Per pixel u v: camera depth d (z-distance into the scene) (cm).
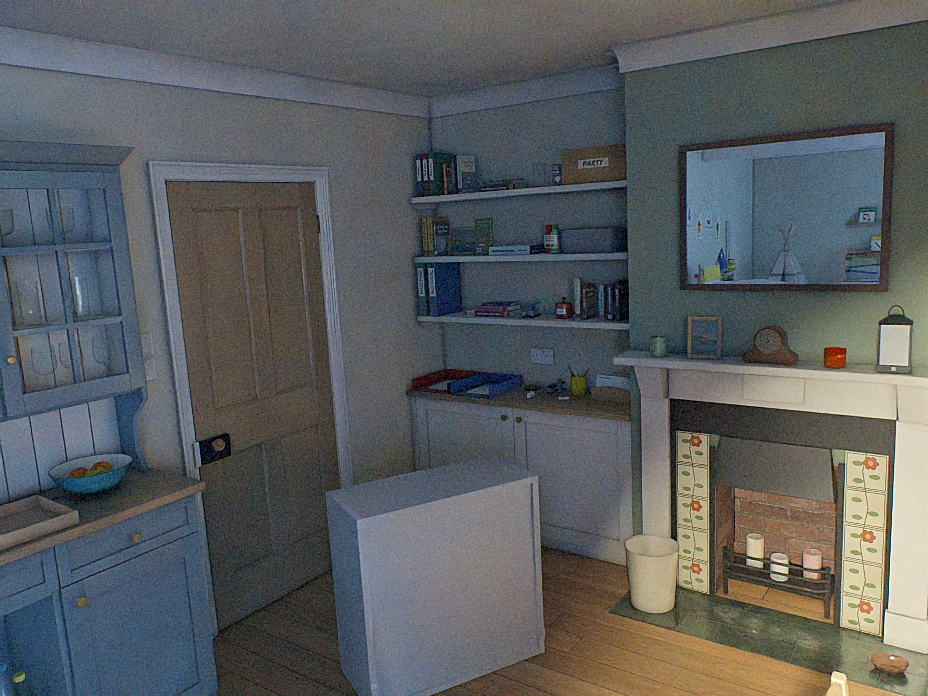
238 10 240.3
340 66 331.8
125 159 288.8
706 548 342.1
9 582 219.4
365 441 407.8
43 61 261.2
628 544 343.5
